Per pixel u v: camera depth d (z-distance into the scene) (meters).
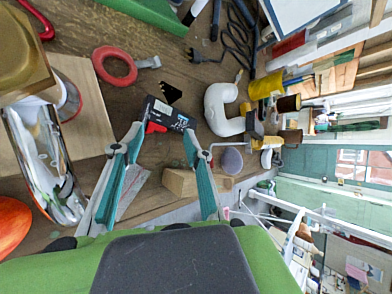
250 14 0.363
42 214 0.137
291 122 2.453
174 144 0.241
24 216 0.109
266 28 0.429
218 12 0.275
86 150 0.131
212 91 0.250
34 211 0.133
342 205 2.322
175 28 0.212
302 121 1.661
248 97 0.418
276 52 0.510
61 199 0.074
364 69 0.852
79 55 0.148
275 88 0.356
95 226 0.059
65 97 0.094
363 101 1.468
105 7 0.160
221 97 0.255
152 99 0.184
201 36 0.268
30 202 0.131
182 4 0.233
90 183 0.162
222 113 0.260
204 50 0.276
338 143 2.584
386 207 1.952
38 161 0.069
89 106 0.130
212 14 0.285
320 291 2.225
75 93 0.104
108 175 0.078
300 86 1.025
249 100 0.424
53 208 0.073
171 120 0.207
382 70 0.886
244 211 2.355
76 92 0.105
